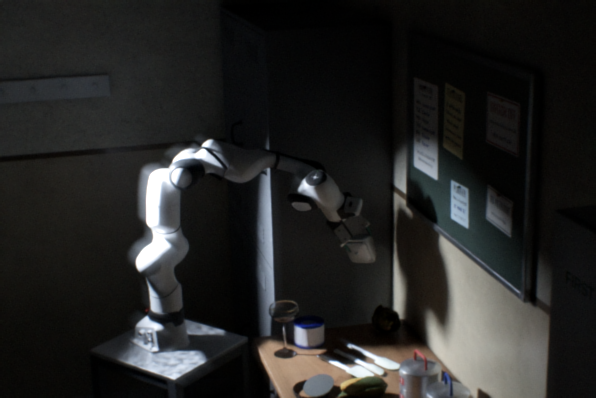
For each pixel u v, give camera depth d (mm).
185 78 4291
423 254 3395
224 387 4736
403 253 3598
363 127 3562
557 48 2365
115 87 4232
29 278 4373
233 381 4738
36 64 4130
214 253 4544
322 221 3625
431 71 3121
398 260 3660
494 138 2713
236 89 4010
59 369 4522
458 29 2925
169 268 3396
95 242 4398
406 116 3361
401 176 3540
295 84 3459
